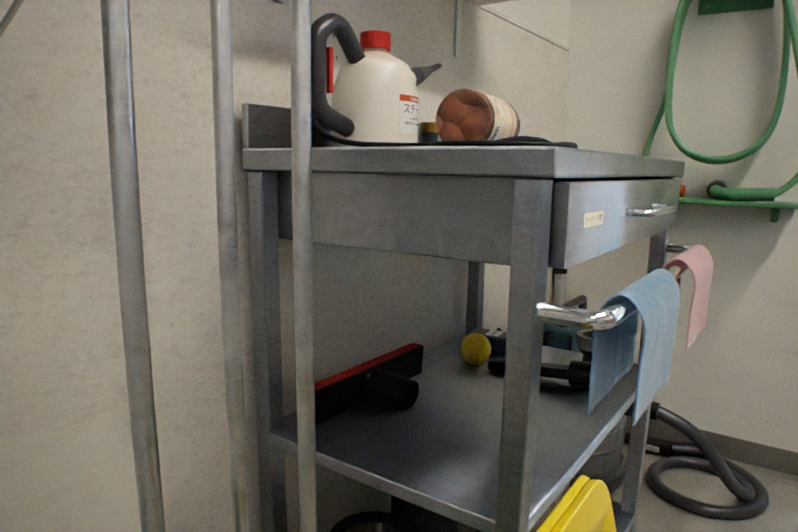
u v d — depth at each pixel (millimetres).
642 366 607
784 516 1392
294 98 624
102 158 651
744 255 1562
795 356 1524
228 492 868
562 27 1694
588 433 867
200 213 768
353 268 1044
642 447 1174
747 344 1589
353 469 765
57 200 617
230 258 572
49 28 586
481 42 1316
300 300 666
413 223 688
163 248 730
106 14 446
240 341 596
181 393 779
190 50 723
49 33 587
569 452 808
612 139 1721
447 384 1060
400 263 1162
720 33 1513
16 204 584
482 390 1033
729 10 1486
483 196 630
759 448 1606
